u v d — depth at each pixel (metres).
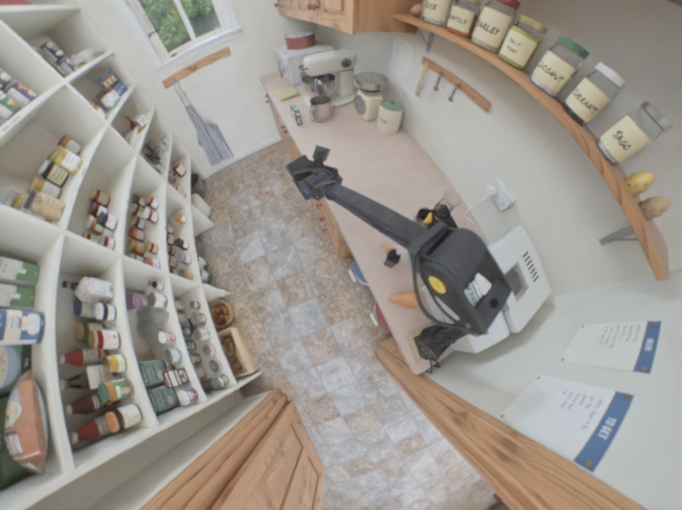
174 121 1.220
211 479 0.305
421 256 0.262
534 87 0.217
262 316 1.573
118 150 0.632
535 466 0.088
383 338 1.508
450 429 0.303
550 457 0.084
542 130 0.328
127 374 0.387
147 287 0.841
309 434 1.234
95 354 0.335
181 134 1.387
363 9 0.368
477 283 0.490
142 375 0.519
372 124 1.022
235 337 1.349
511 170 0.522
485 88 0.430
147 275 0.759
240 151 2.024
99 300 0.418
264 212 1.866
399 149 0.957
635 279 0.162
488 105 0.456
